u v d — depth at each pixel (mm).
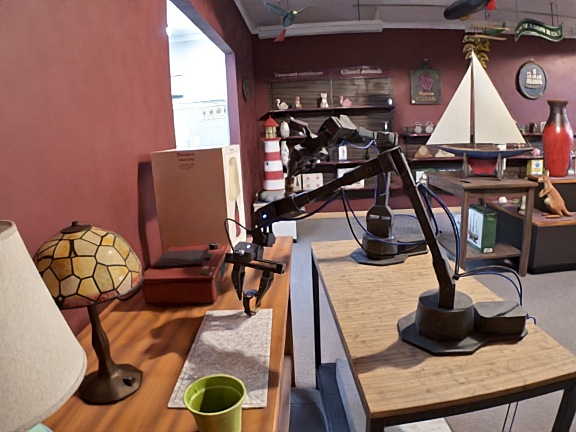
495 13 4019
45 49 771
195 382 548
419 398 613
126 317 945
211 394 561
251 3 3746
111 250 577
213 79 4927
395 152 763
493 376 642
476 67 2752
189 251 1185
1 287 288
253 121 4675
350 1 3808
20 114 699
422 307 801
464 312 756
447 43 4701
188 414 586
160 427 553
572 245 2700
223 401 564
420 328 806
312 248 1516
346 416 1334
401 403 606
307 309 2578
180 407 600
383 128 4824
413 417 602
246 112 4095
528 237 2718
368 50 4773
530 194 2646
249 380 673
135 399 621
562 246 2705
